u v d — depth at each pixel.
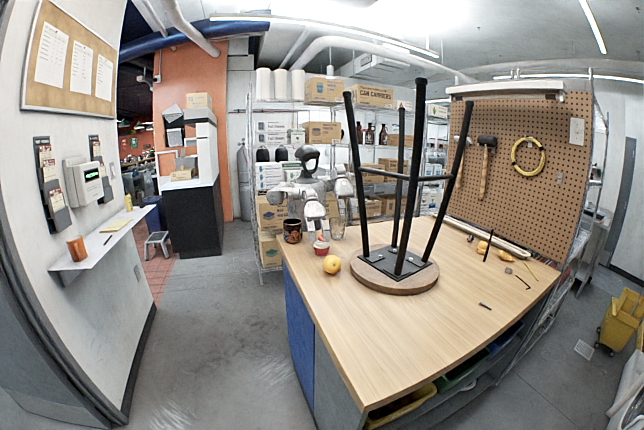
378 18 2.613
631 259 1.360
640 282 1.137
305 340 0.858
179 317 1.670
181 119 3.141
